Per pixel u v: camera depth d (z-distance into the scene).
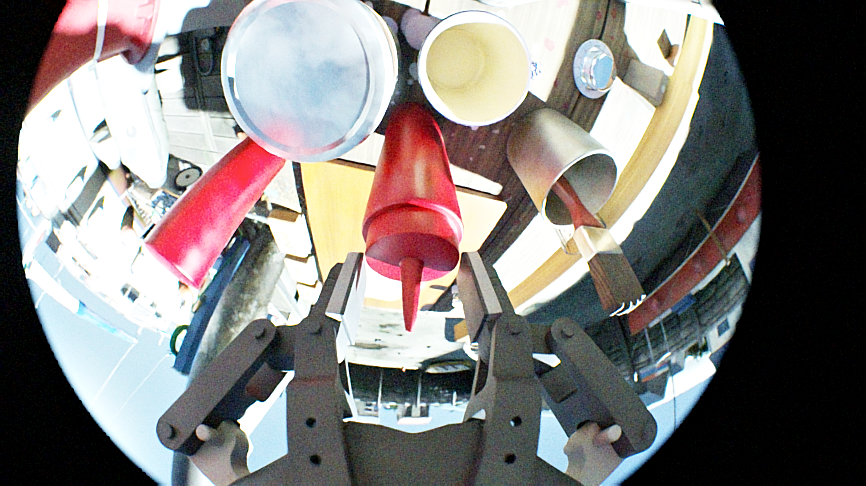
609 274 0.088
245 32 0.080
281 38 0.084
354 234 0.348
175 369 0.730
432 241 0.085
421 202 0.091
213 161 1.317
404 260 0.093
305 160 0.130
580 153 0.125
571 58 0.152
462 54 0.172
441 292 0.468
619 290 0.078
